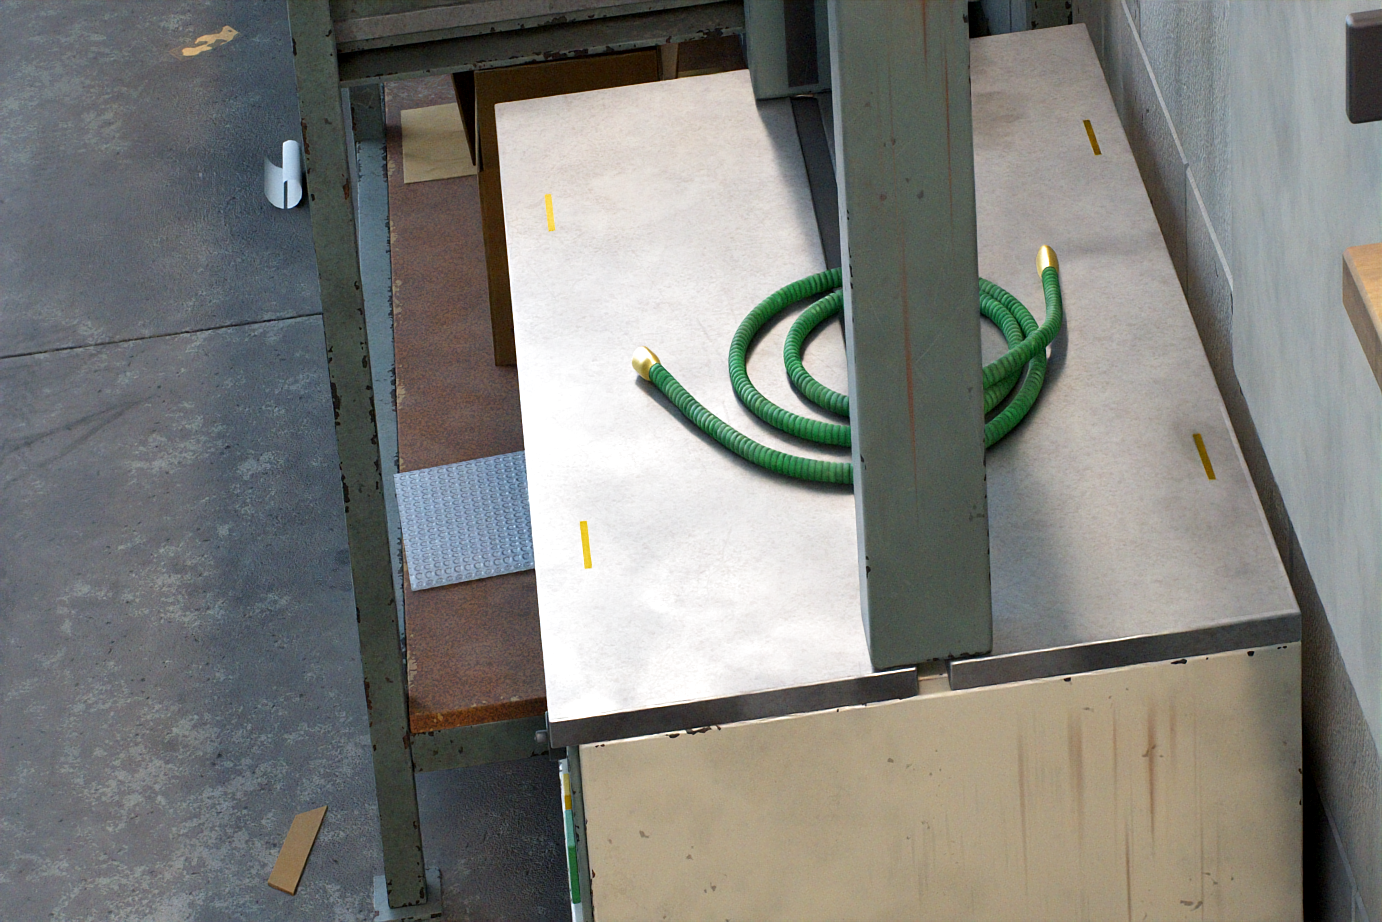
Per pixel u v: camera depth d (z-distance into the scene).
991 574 2.898
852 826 2.859
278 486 4.731
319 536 4.635
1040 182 3.365
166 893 4.113
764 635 2.861
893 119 2.646
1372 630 2.073
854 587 2.900
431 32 3.747
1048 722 2.840
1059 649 2.818
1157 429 3.036
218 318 5.069
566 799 2.976
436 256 4.717
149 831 4.202
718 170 3.433
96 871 4.154
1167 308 3.179
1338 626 2.160
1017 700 2.831
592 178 3.442
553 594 2.928
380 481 3.858
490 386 4.464
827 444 3.061
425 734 3.977
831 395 3.091
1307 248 2.151
